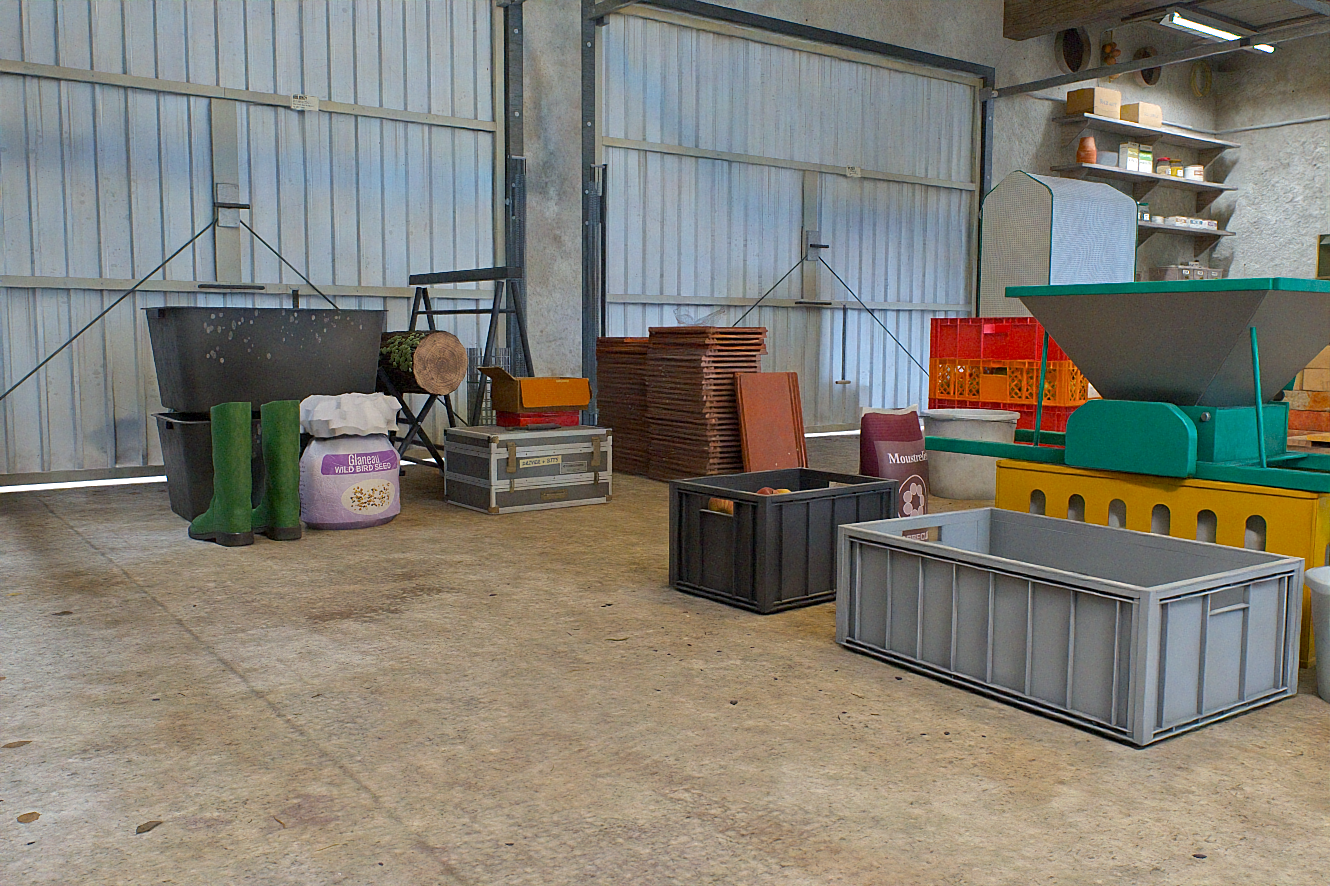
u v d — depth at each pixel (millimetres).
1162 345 2026
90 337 4016
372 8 4522
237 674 1811
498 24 4796
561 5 4951
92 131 3967
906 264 6483
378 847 1206
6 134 3815
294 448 2957
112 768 1419
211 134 4175
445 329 4821
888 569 1870
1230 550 1775
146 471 4113
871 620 1921
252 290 4284
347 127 4501
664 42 5344
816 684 1775
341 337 3376
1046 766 1442
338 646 1975
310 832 1241
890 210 6339
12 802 1316
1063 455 2205
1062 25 6462
